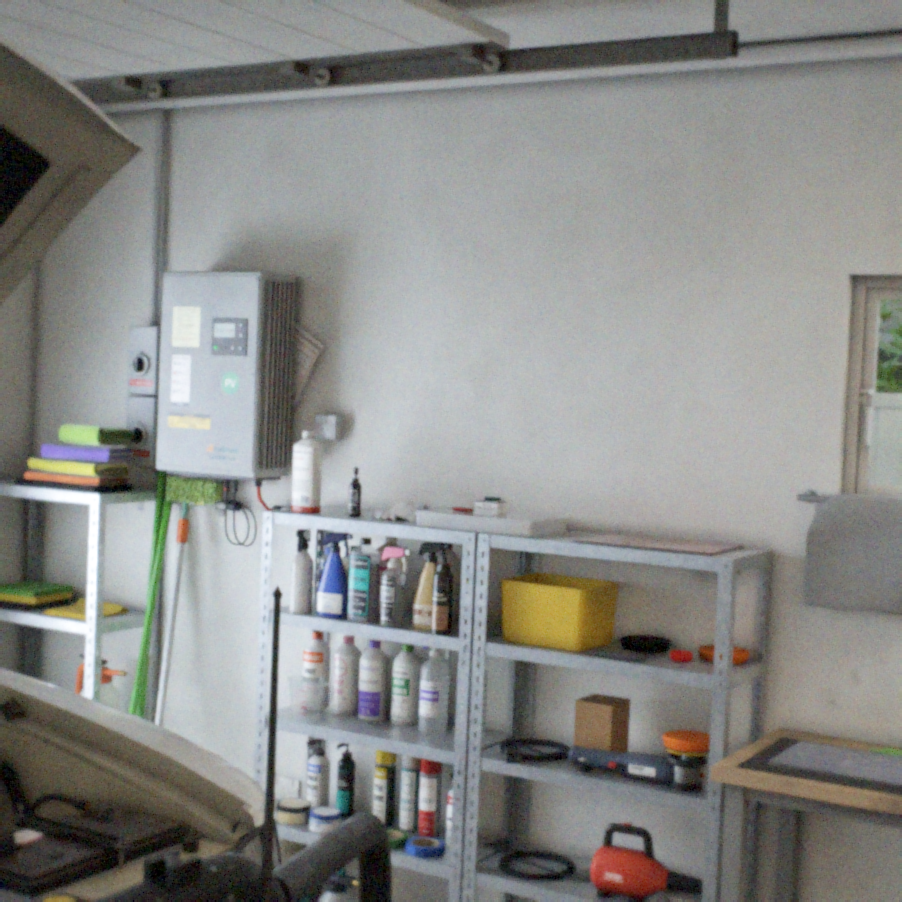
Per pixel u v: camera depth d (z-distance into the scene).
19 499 5.313
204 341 4.679
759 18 3.675
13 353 5.249
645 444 4.150
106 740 2.345
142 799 2.244
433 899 4.530
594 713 4.035
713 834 3.741
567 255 4.262
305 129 4.720
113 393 5.154
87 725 2.367
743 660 3.915
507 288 4.362
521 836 4.364
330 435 4.637
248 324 4.589
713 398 4.046
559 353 4.280
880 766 3.549
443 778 4.504
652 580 4.147
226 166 4.884
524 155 4.326
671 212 4.098
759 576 3.983
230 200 4.878
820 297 3.892
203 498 4.837
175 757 2.278
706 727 4.074
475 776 4.088
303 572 4.402
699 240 4.059
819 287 3.893
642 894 3.890
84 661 5.246
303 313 4.737
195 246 4.956
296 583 4.405
